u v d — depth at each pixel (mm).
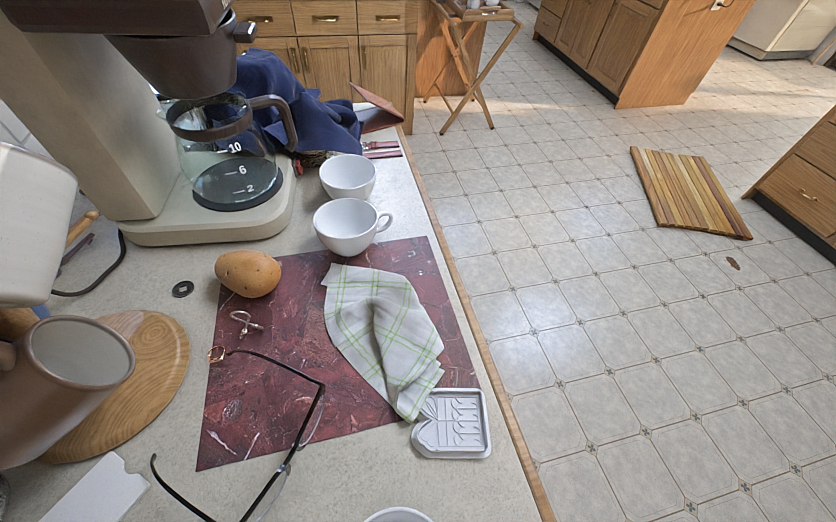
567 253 1805
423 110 2668
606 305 1611
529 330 1502
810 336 1571
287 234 561
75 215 559
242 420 381
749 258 1864
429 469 363
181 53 366
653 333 1530
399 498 346
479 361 443
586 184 2194
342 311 457
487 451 375
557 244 1842
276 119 638
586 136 2570
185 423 377
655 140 2594
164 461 354
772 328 1586
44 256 226
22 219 214
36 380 251
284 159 619
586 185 2188
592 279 1704
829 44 3704
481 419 393
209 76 403
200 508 331
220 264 457
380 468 361
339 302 482
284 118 538
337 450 369
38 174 225
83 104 383
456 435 381
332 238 476
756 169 2426
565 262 1764
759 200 2159
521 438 388
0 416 249
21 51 329
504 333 1485
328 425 383
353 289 495
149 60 366
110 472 342
